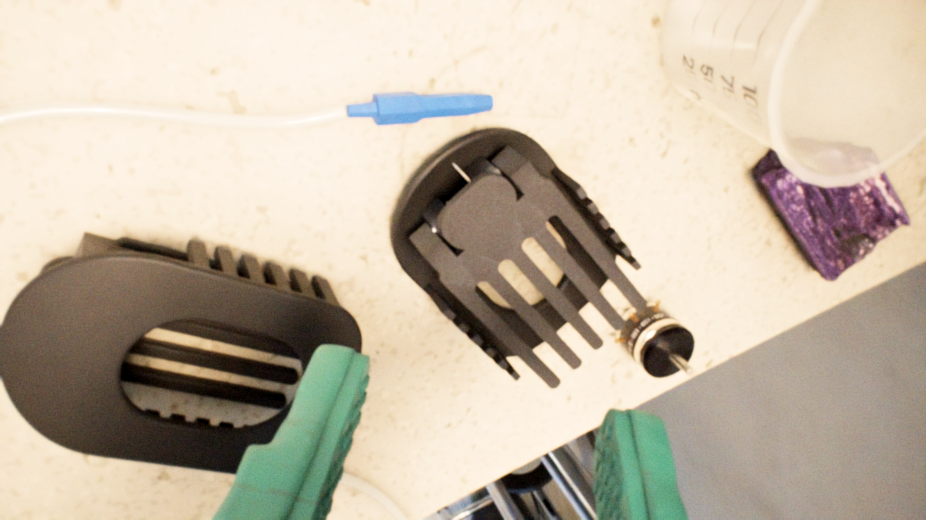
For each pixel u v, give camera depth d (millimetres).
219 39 203
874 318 614
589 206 241
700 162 278
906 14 225
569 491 582
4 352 196
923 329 570
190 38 200
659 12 246
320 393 145
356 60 218
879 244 330
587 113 252
